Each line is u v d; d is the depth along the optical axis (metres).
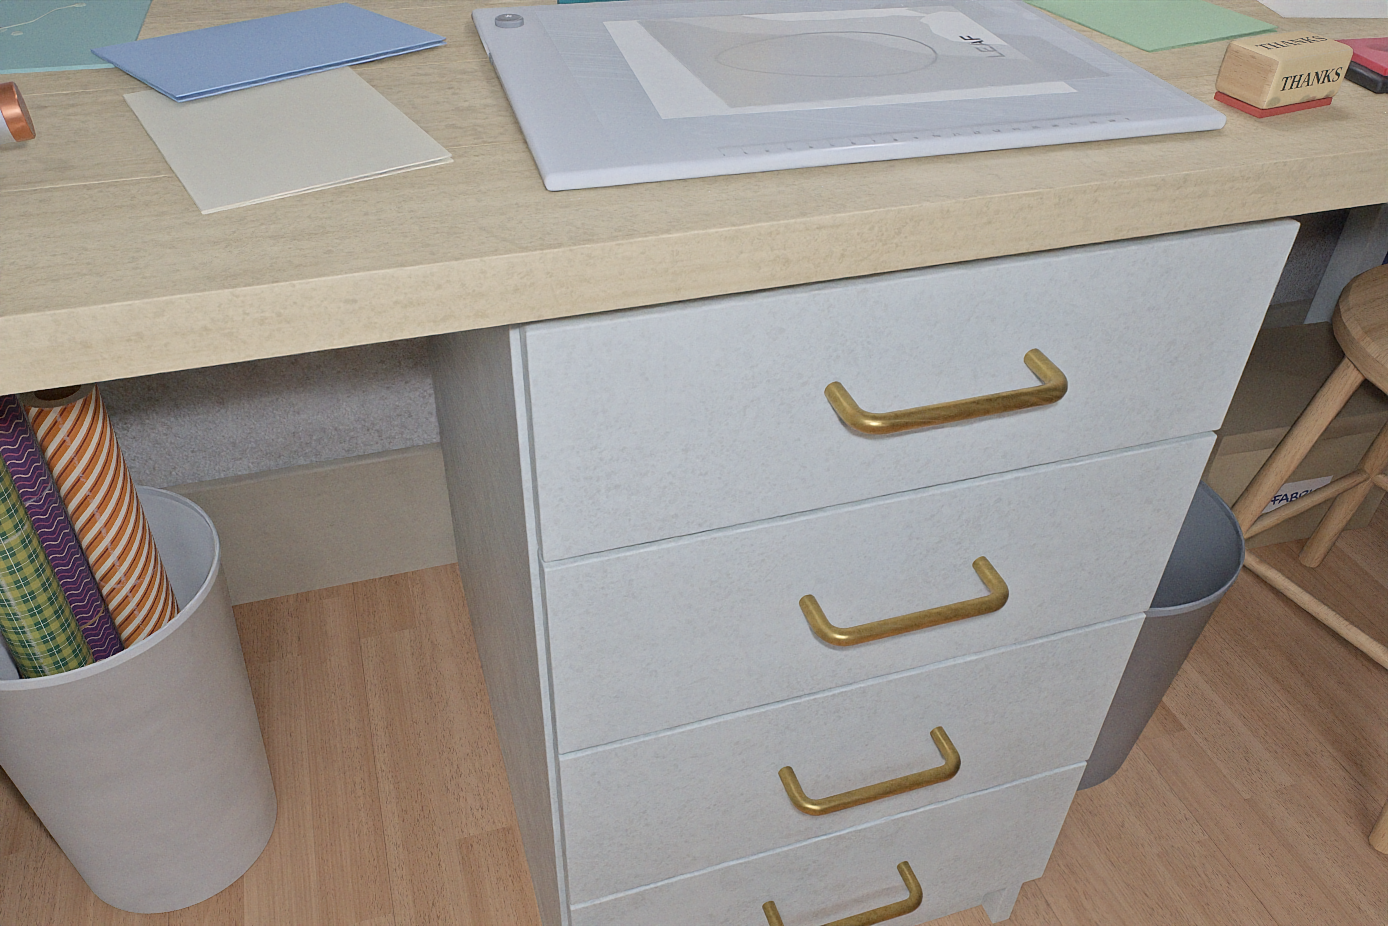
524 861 1.048
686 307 0.480
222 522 1.227
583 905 0.737
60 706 0.794
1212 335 0.594
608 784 0.664
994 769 0.800
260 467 1.216
